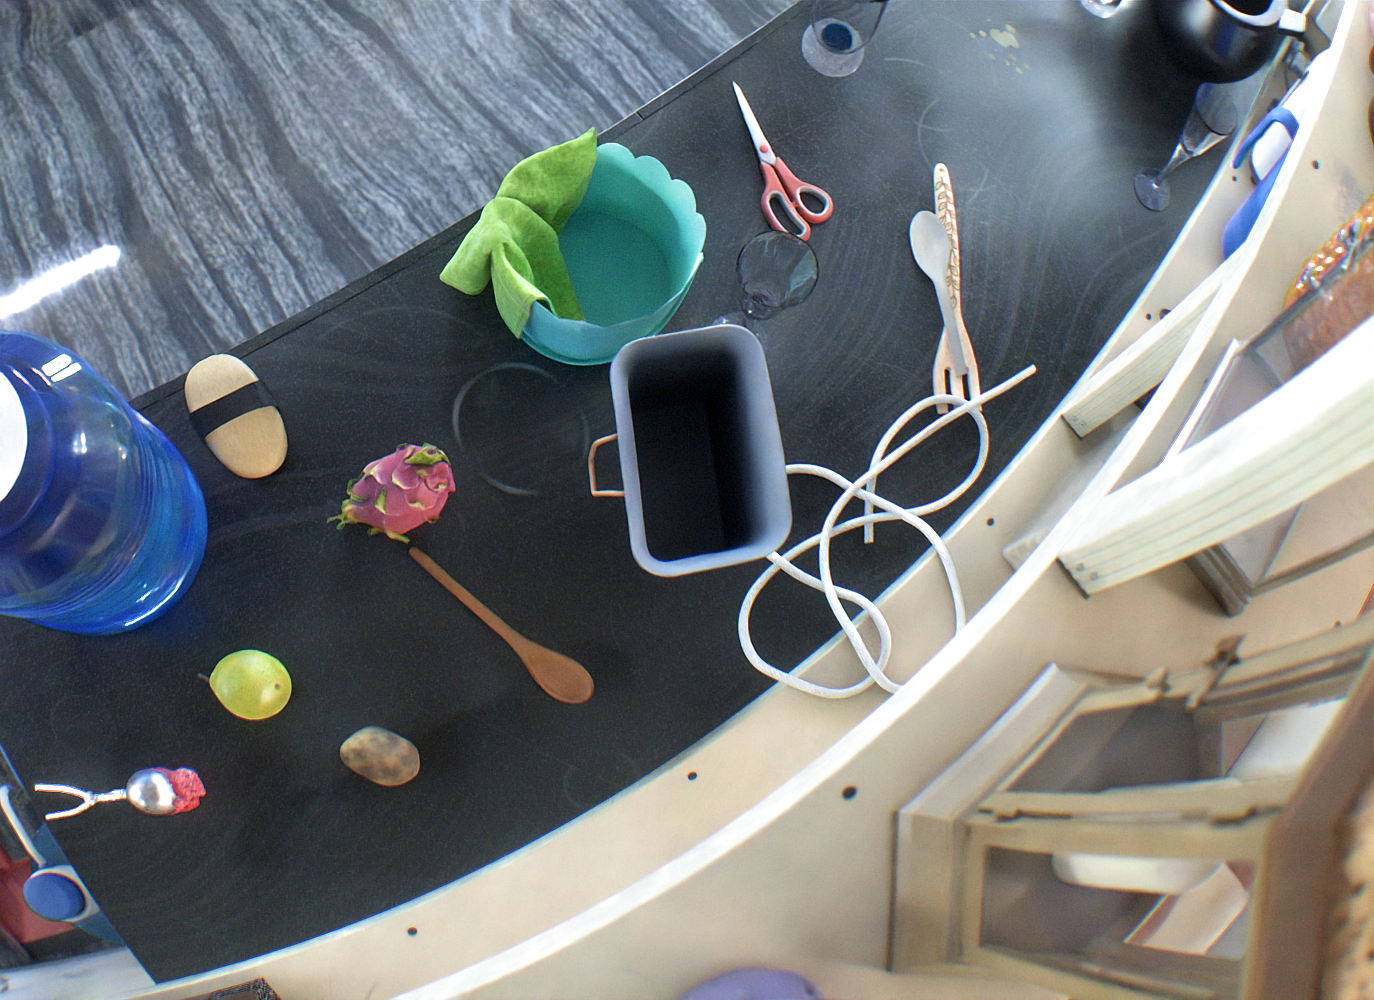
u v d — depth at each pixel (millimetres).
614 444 840
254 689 655
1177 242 829
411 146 2050
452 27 2244
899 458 777
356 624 747
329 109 2130
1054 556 372
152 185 2042
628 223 990
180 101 2180
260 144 2087
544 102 2088
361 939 489
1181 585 324
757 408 722
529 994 256
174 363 1771
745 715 606
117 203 2018
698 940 265
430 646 727
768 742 579
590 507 802
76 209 2015
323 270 1881
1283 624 267
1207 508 254
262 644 737
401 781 613
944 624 613
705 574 740
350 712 687
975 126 1007
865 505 748
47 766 643
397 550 793
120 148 2110
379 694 698
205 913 537
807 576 707
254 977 458
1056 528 414
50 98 2218
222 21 2321
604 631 718
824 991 219
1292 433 205
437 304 958
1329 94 510
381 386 906
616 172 942
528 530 794
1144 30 1052
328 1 2330
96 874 561
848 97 1059
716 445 805
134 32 2326
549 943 291
